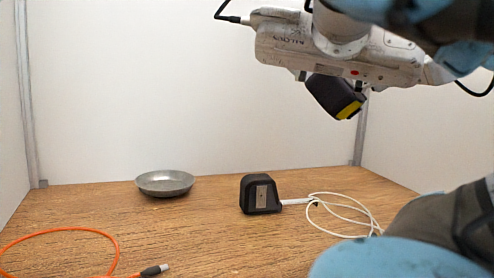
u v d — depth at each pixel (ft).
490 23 0.345
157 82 2.739
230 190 2.769
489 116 2.263
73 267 1.608
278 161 3.347
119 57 2.584
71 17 2.389
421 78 1.351
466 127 2.443
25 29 2.254
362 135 3.582
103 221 2.105
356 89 1.435
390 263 0.458
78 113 2.572
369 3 0.343
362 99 1.496
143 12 2.566
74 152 2.629
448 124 2.595
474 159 2.387
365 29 1.001
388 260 0.465
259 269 1.710
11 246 1.728
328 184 3.034
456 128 2.526
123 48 2.578
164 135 2.867
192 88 2.857
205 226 2.135
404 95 3.028
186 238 1.974
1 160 1.935
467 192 0.658
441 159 2.669
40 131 2.498
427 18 0.386
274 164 3.338
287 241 2.006
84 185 2.673
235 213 2.348
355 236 2.058
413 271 0.439
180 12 2.668
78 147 2.632
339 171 3.436
